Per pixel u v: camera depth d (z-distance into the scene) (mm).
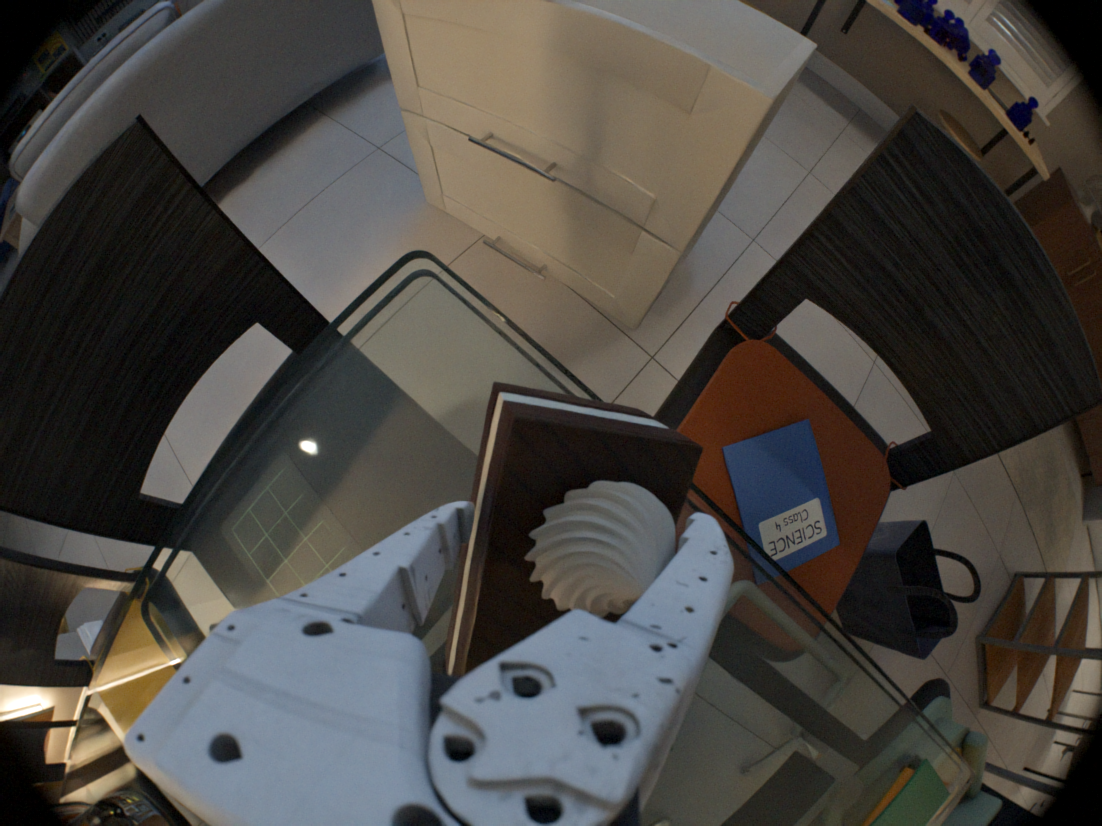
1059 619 966
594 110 550
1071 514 1105
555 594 89
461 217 1123
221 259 349
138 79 487
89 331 255
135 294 288
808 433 556
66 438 261
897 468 560
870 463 560
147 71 494
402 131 1228
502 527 97
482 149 787
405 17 509
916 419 1119
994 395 355
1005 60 544
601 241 861
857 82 1407
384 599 70
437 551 95
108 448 327
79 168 502
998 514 1071
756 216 1230
